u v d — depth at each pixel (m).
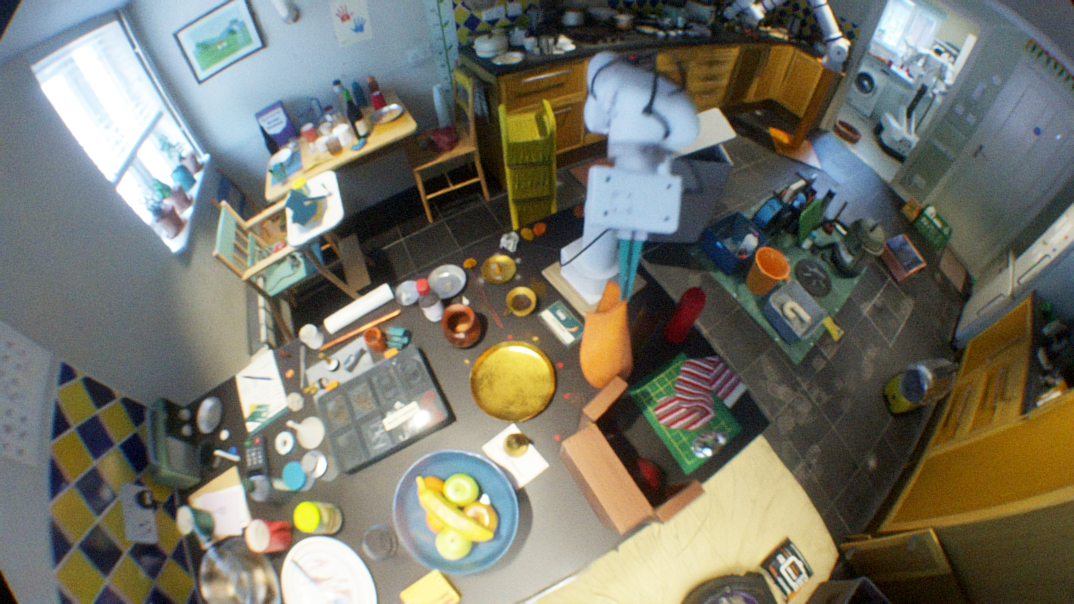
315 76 1.614
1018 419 0.649
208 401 0.756
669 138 0.429
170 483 0.554
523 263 0.997
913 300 1.961
